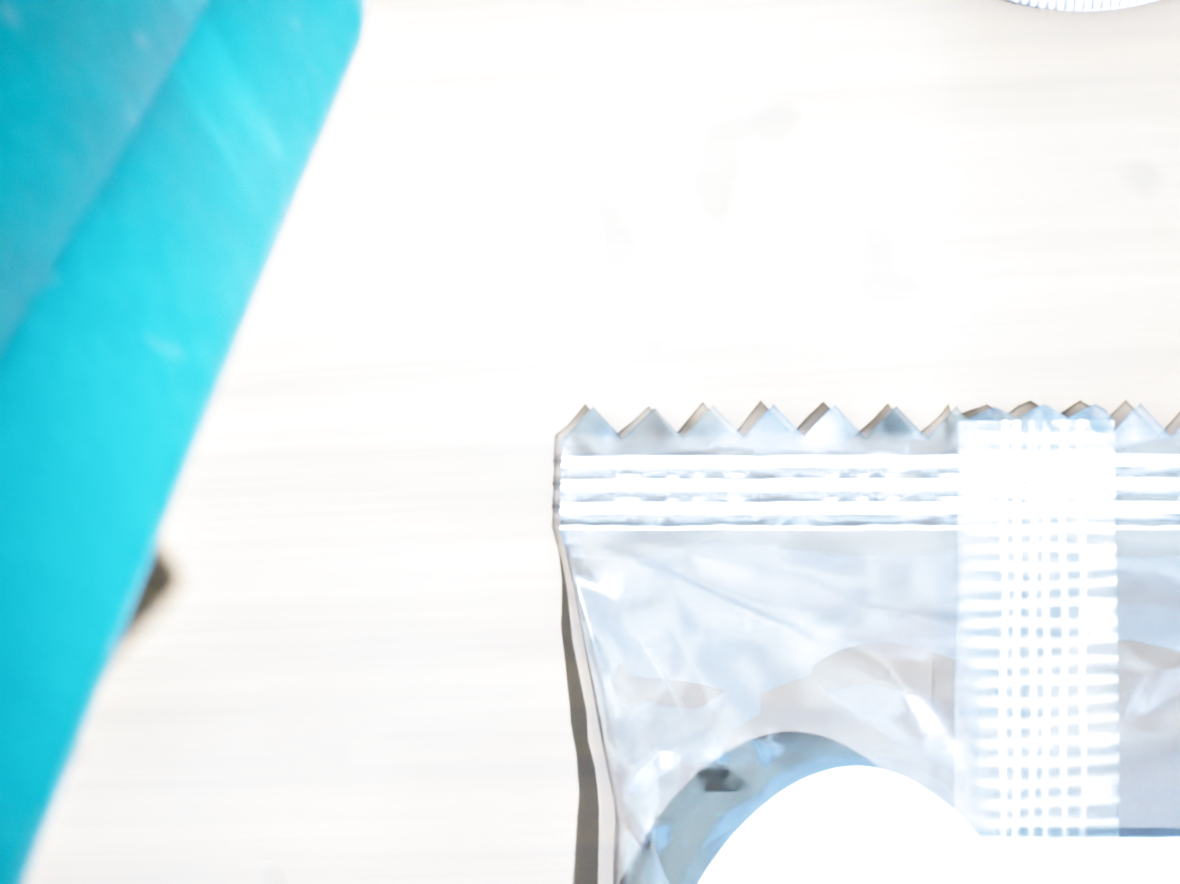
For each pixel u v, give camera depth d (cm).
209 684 26.6
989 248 26.3
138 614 26.8
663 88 27.1
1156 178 26.2
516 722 26.1
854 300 26.4
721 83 27.0
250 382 27.1
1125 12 26.6
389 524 26.6
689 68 27.1
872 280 26.4
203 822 26.3
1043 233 26.3
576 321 26.7
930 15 26.8
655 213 26.8
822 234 26.6
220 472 27.0
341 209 27.3
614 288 26.8
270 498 26.8
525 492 26.5
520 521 26.4
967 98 26.6
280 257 27.3
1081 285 26.1
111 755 26.6
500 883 25.8
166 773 26.5
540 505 26.5
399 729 26.2
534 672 26.2
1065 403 25.9
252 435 27.0
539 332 26.8
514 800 26.0
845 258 26.5
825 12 27.0
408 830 26.0
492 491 26.5
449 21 27.5
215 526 26.9
